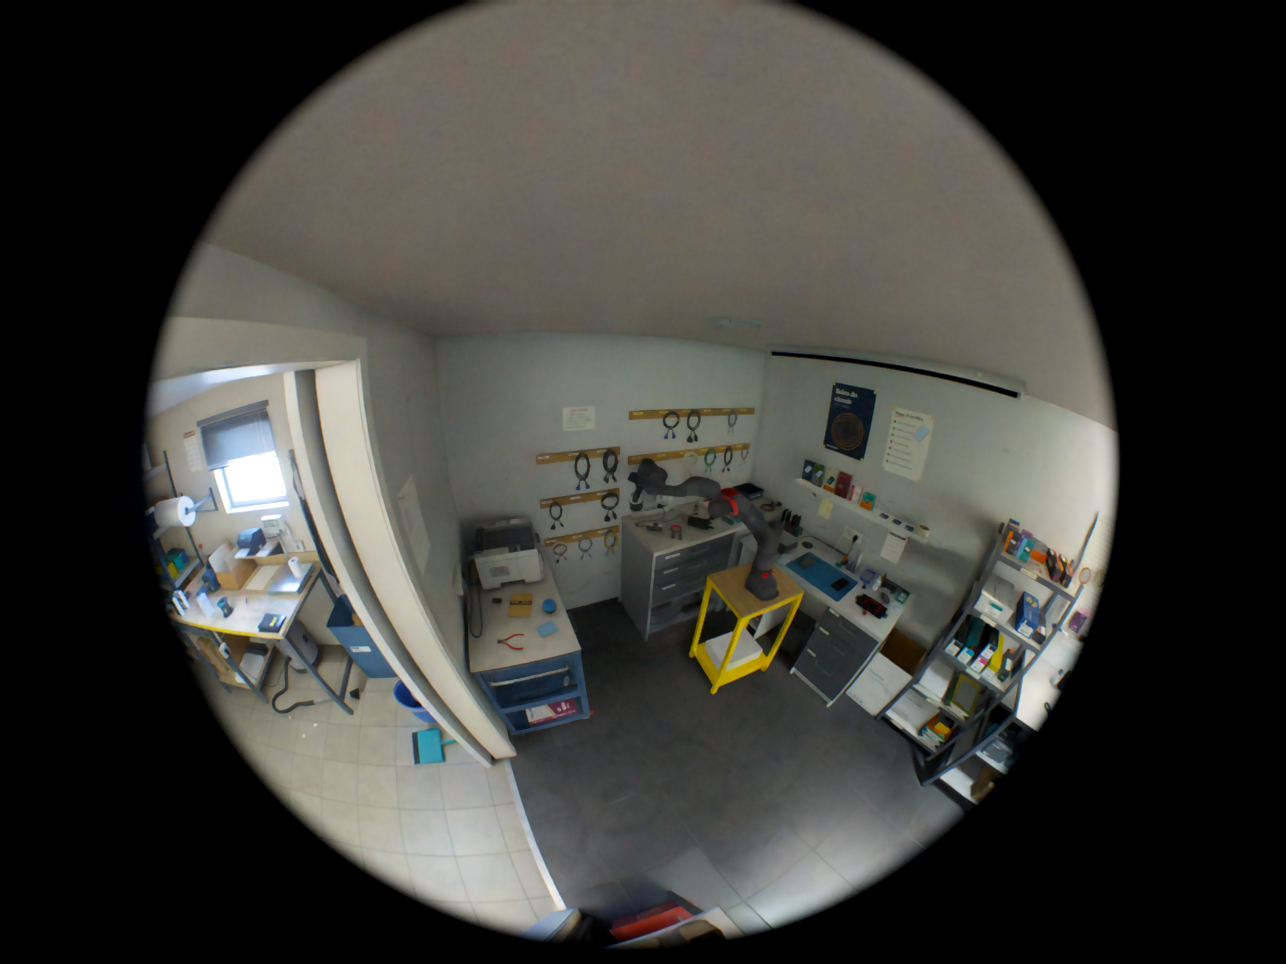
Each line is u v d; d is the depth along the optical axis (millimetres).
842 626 1311
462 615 1237
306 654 1092
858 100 52
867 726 1099
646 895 368
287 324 219
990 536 860
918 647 1188
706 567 2115
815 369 1968
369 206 153
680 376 2105
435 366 1379
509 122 109
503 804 814
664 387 2077
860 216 182
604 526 2216
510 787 927
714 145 142
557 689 1288
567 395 1808
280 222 92
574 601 2321
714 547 2078
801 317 761
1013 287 124
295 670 975
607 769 1125
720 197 222
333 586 1291
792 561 1830
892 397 1445
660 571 1914
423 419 1115
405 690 1233
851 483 1805
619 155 165
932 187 88
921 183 92
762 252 351
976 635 726
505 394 1644
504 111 97
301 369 360
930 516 1253
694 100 95
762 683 1660
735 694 1605
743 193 207
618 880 459
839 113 70
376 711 1098
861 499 1734
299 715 716
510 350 1578
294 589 950
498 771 1009
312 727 707
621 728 1399
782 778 953
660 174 193
